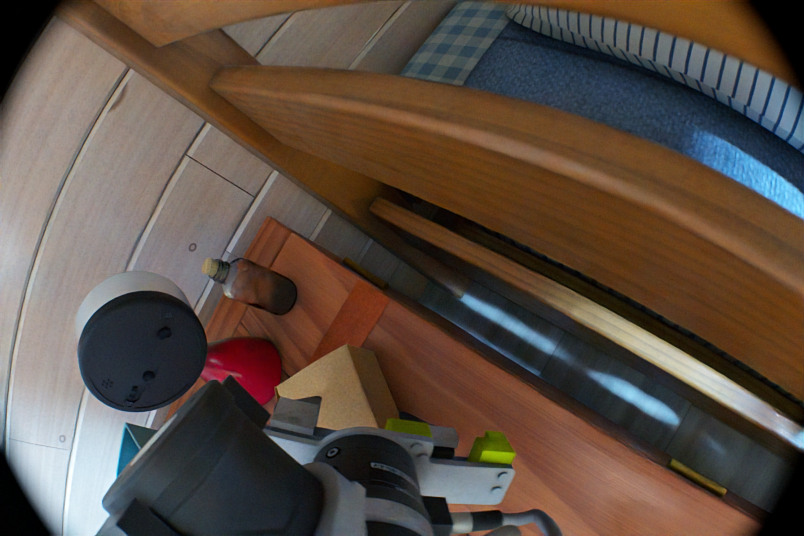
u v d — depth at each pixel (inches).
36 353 11.73
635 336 12.33
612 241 5.36
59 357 12.87
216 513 2.78
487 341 30.94
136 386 9.81
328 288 14.32
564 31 10.90
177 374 10.81
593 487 8.24
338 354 11.23
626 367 25.09
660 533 6.80
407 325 12.36
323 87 7.30
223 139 15.92
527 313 30.12
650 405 23.26
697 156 9.06
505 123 5.00
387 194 20.64
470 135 5.27
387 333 12.60
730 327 4.76
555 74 12.37
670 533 6.65
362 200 19.49
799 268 2.60
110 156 12.09
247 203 18.49
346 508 3.62
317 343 13.78
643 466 7.80
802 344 3.21
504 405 10.17
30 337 11.31
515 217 7.28
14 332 10.56
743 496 16.59
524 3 2.29
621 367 25.28
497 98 5.20
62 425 13.61
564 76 12.19
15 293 10.23
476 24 15.45
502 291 18.58
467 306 32.70
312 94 7.42
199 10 5.06
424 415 11.14
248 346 13.45
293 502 3.39
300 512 3.36
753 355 4.86
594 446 8.64
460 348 11.31
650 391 23.60
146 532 2.24
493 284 18.16
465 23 15.82
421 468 7.27
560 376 27.32
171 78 10.03
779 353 3.98
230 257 19.06
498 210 7.52
